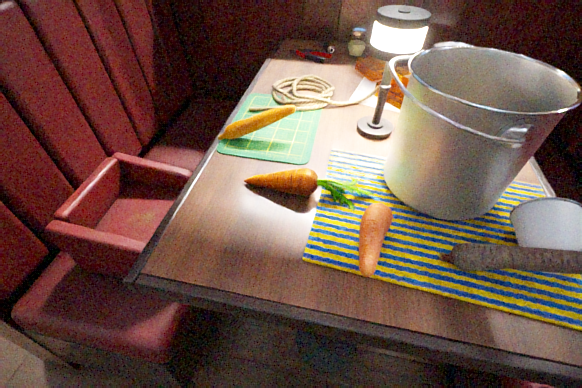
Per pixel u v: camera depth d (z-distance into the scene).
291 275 0.483
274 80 0.974
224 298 0.455
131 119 1.104
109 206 0.857
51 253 0.925
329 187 0.583
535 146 0.445
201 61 1.401
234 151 0.706
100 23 0.923
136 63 1.088
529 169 0.669
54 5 0.781
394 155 0.567
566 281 0.473
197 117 1.375
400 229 0.544
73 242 0.706
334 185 0.576
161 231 0.543
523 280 0.474
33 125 0.766
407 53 0.596
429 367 1.074
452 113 0.428
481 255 0.452
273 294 0.460
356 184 0.627
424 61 0.542
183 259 0.503
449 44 1.046
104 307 0.751
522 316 0.438
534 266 0.417
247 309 0.447
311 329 0.446
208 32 1.303
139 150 1.148
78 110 0.880
